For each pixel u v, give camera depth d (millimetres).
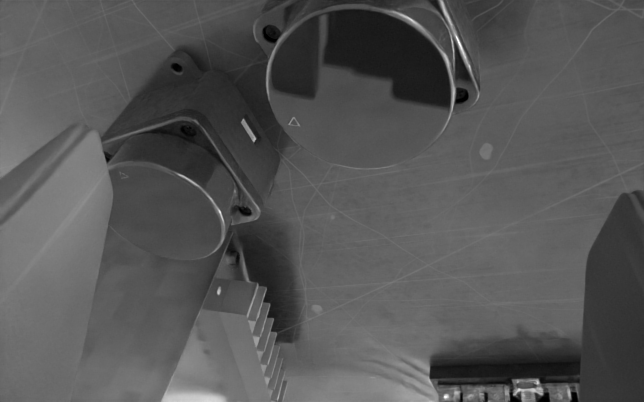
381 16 85
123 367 149
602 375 59
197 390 166
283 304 212
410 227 166
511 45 119
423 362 220
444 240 167
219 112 133
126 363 150
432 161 147
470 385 211
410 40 86
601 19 111
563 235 155
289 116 102
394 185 156
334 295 200
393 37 87
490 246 165
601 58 117
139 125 133
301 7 94
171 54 138
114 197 131
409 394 241
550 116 129
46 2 137
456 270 176
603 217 148
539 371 200
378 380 238
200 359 166
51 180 57
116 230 141
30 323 57
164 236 138
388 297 194
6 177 55
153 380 146
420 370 225
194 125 125
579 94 124
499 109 131
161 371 148
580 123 129
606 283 61
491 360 208
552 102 127
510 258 167
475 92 104
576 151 135
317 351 232
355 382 244
